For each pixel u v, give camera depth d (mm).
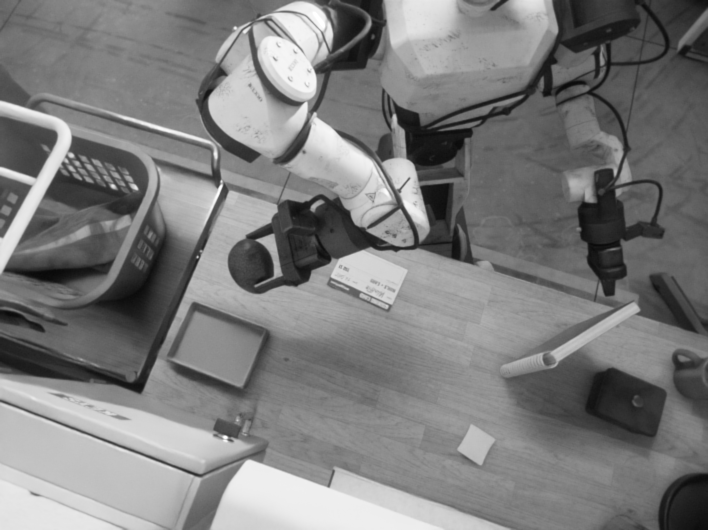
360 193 652
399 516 294
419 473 936
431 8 744
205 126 589
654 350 999
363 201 654
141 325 1191
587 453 944
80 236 1213
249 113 552
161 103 2191
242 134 568
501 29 737
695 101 2179
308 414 968
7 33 2308
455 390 979
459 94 827
